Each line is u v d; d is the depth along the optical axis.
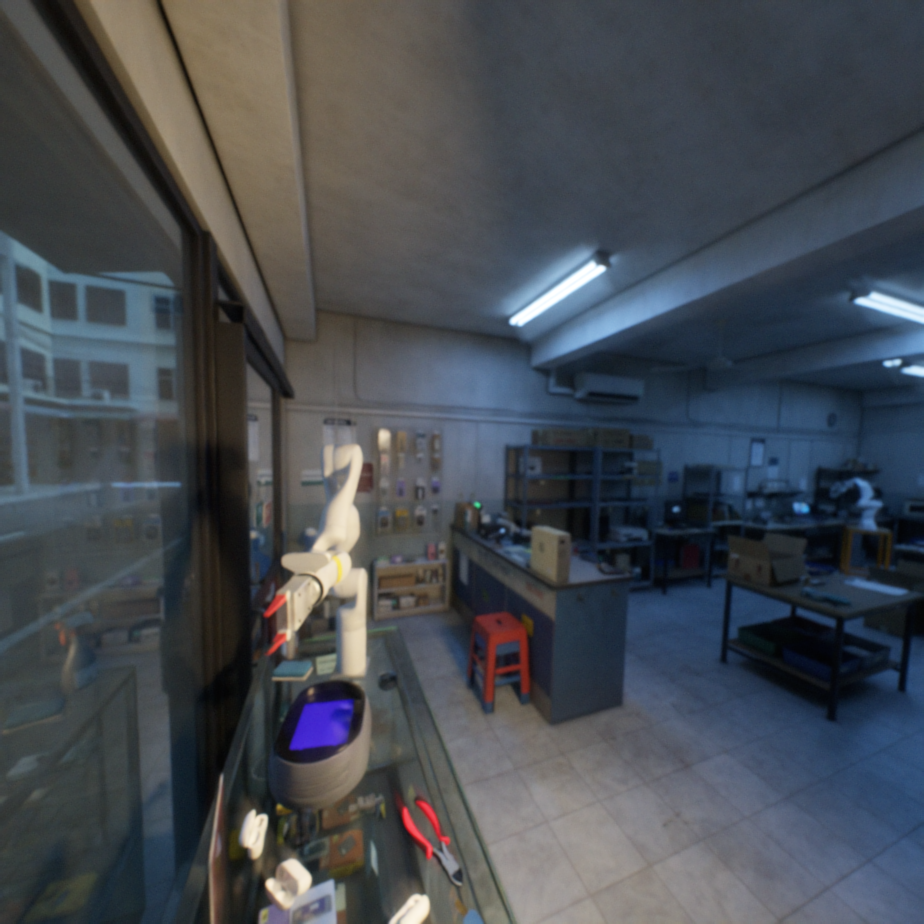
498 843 1.585
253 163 1.317
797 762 2.046
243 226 1.743
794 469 6.188
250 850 0.642
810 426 6.257
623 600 2.419
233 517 1.366
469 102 1.384
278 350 2.977
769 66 1.235
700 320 3.506
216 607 1.351
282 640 0.608
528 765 1.987
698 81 1.289
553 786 1.864
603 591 2.353
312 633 2.836
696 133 1.495
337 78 1.306
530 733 2.217
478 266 2.590
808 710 2.476
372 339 3.631
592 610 2.333
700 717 2.386
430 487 3.956
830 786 1.899
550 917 1.335
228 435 1.341
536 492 4.431
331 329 3.493
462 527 3.833
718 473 5.516
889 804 1.806
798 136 1.498
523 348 4.226
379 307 3.362
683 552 4.908
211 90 1.052
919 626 3.607
